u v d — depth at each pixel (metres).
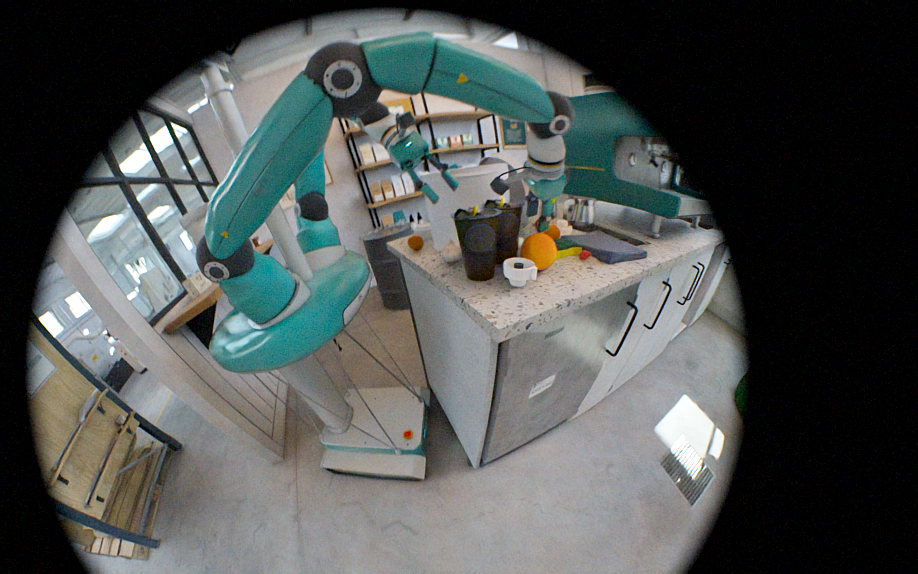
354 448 1.033
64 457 0.537
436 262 0.554
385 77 0.129
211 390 0.923
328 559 0.849
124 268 4.914
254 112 1.158
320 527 0.970
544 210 0.321
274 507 1.093
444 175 0.345
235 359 0.437
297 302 0.431
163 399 2.506
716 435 0.516
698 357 0.814
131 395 3.298
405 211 2.212
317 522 0.991
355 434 1.059
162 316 0.743
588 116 0.344
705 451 0.518
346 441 1.044
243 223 0.251
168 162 2.560
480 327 0.409
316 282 0.527
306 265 0.535
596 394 0.785
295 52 1.273
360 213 2.121
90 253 0.369
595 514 0.651
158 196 3.522
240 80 1.268
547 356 0.442
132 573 0.796
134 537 0.836
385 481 1.071
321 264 0.597
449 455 1.076
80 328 3.226
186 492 1.283
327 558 0.853
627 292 0.382
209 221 0.238
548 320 0.338
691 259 0.382
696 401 0.683
